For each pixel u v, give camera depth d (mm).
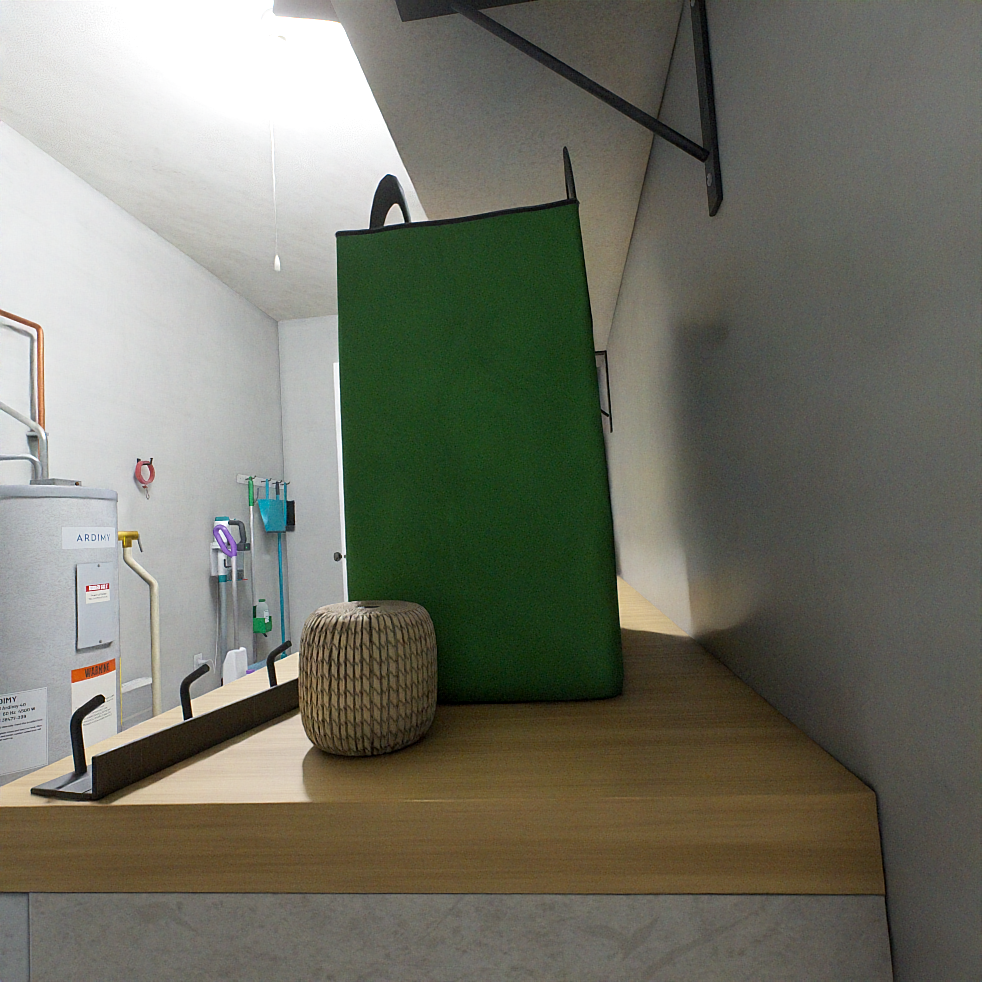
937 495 189
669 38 481
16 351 2243
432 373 419
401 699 316
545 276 415
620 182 678
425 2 431
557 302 411
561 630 393
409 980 258
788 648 330
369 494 419
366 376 427
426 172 637
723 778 263
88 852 277
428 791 269
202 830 271
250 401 3934
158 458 2993
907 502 206
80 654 1707
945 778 195
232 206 2903
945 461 184
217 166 2595
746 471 382
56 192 2481
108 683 1796
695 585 561
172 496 3080
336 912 263
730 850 245
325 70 2108
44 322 2377
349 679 309
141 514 2845
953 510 182
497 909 255
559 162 634
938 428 186
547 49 485
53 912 278
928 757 204
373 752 315
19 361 2253
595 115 566
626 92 538
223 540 3374
